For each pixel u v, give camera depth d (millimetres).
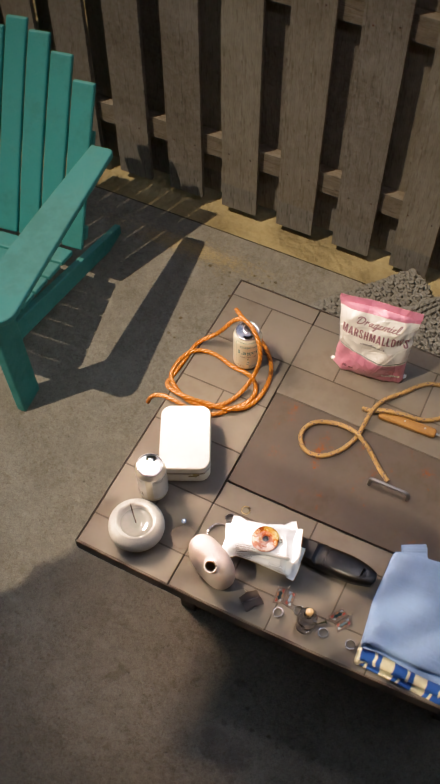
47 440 2573
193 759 2046
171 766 2035
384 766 2032
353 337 1860
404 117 2460
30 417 2619
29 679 2158
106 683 2157
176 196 3165
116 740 2071
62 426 2601
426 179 2538
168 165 3136
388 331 1805
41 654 2198
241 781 2014
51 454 2546
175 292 2900
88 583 2317
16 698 2127
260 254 2999
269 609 1661
